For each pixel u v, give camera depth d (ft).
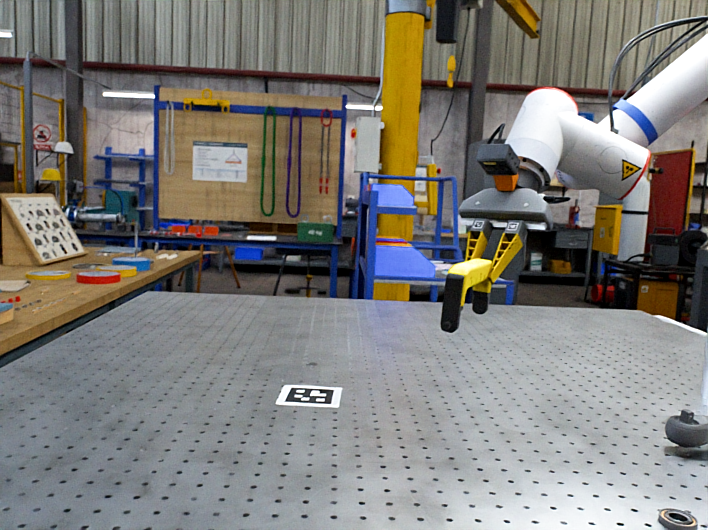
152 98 28.607
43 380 2.783
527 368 3.351
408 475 2.005
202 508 1.741
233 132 15.711
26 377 2.814
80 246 9.776
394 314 4.693
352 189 29.454
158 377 2.902
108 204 21.812
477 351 3.674
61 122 26.177
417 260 7.282
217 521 1.677
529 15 21.756
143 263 8.437
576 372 3.316
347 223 27.394
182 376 2.934
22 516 1.658
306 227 14.517
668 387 3.118
